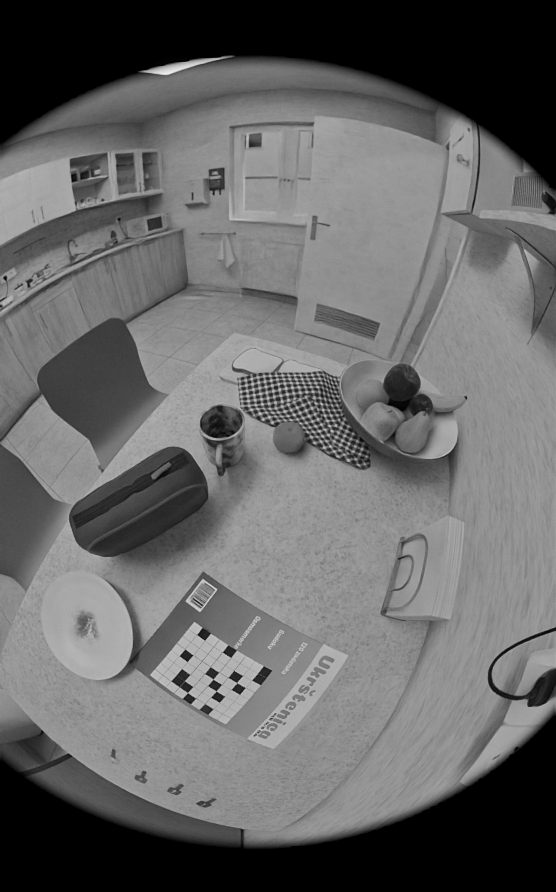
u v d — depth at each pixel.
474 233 0.369
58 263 1.450
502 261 0.260
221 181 1.450
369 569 0.355
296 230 1.768
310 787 0.106
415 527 0.392
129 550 0.338
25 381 1.423
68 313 1.533
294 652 0.282
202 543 0.382
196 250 2.323
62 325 1.539
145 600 0.323
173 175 1.448
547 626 0.069
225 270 2.452
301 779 0.125
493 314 0.352
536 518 0.170
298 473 0.457
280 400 0.554
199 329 2.117
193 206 1.806
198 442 0.494
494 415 0.340
